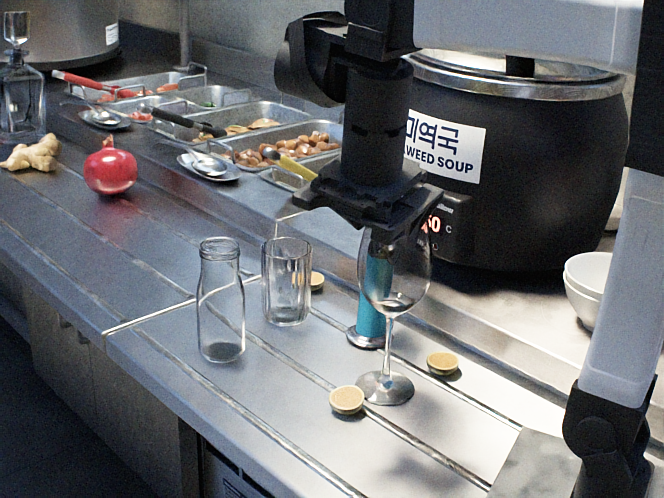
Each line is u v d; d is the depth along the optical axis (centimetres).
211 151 156.4
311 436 85.4
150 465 173.5
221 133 166.0
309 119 174.4
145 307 108.6
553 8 58.1
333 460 81.9
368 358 99.9
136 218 135.9
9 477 196.3
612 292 62.9
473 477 79.9
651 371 63.7
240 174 139.2
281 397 91.6
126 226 132.7
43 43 198.1
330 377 95.8
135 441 176.0
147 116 180.9
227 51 207.3
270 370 96.5
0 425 215.0
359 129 71.3
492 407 91.5
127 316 106.2
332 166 75.4
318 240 118.5
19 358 245.9
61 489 194.0
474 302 103.2
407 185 74.2
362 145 70.8
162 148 153.6
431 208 79.3
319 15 71.8
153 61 223.4
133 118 178.8
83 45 204.2
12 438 210.4
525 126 98.3
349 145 71.8
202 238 129.8
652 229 59.5
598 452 66.1
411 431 86.9
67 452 207.1
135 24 237.1
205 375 94.8
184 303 110.4
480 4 60.8
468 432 87.1
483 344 99.8
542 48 59.6
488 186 101.1
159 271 118.6
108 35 211.3
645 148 55.9
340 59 69.0
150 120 169.0
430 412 90.2
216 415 87.8
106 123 163.5
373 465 81.5
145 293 112.2
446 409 90.9
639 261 61.0
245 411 88.3
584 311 94.7
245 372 95.8
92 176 139.5
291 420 87.8
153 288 113.7
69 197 143.2
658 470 79.7
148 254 123.6
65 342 191.9
